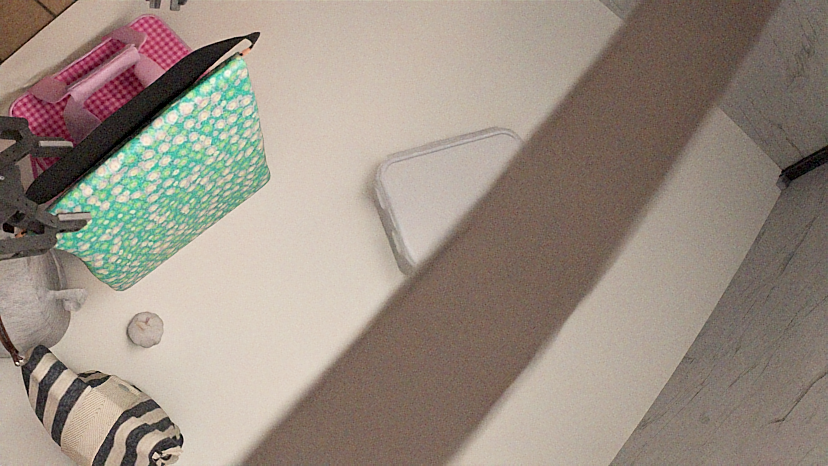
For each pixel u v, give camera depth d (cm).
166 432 86.1
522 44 114.3
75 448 76.3
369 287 102.8
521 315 15.9
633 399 98.2
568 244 16.3
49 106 99.4
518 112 110.7
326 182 107.1
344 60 112.9
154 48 102.2
